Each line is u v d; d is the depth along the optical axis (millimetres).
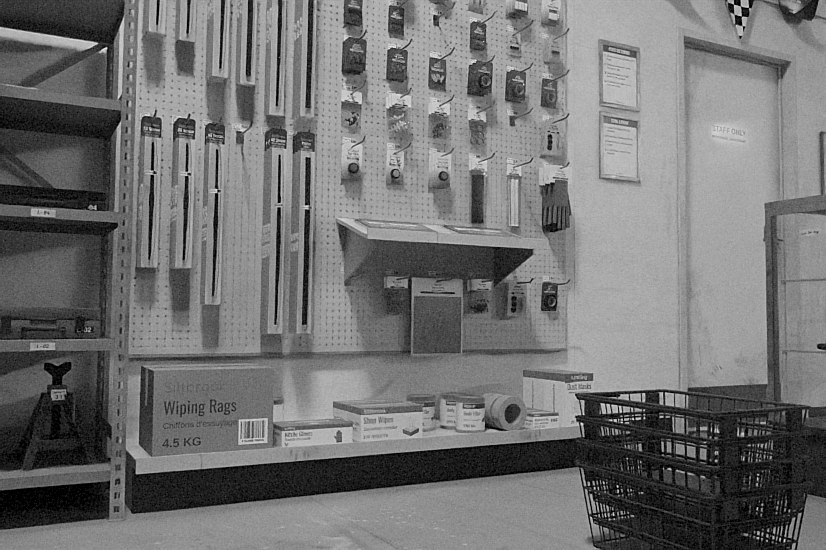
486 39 3326
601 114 3626
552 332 3419
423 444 2642
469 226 3243
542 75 3458
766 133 4282
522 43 3414
